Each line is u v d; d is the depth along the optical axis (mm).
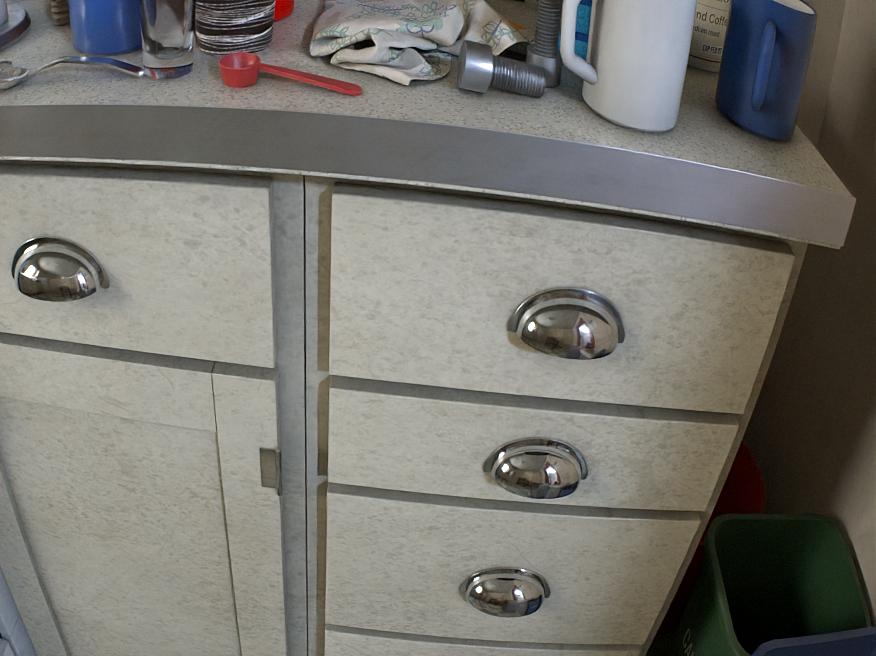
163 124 490
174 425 672
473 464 643
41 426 716
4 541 823
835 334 945
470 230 531
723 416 592
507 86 500
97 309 617
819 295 1005
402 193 535
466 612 753
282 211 568
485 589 706
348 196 532
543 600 711
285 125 479
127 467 724
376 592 753
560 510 667
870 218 845
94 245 584
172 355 630
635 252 517
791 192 438
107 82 520
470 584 720
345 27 539
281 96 493
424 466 652
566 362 575
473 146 467
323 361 634
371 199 530
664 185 456
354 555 727
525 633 761
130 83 516
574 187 469
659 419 592
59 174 558
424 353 591
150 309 609
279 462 667
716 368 556
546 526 672
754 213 452
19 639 948
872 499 788
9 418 719
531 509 669
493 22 549
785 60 449
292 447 690
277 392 643
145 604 846
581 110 495
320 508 727
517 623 753
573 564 695
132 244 579
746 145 475
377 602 762
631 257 520
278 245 584
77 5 543
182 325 612
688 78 573
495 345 577
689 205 460
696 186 452
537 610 738
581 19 539
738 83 485
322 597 802
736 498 1166
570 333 533
